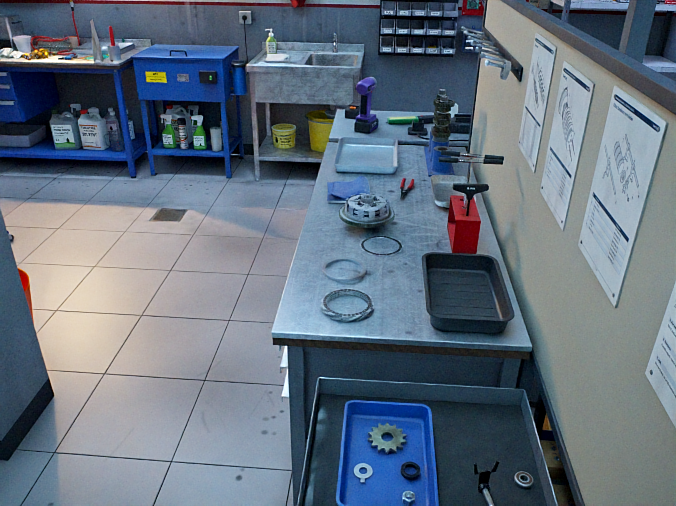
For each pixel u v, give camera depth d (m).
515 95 1.712
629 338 0.876
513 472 1.137
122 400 2.457
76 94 4.971
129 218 3.984
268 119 4.882
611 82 0.991
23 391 2.249
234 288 3.228
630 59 0.955
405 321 1.427
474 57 4.582
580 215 1.116
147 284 3.254
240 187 4.476
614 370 0.925
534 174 1.463
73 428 2.315
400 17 4.475
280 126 4.669
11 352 2.163
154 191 4.392
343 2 4.467
